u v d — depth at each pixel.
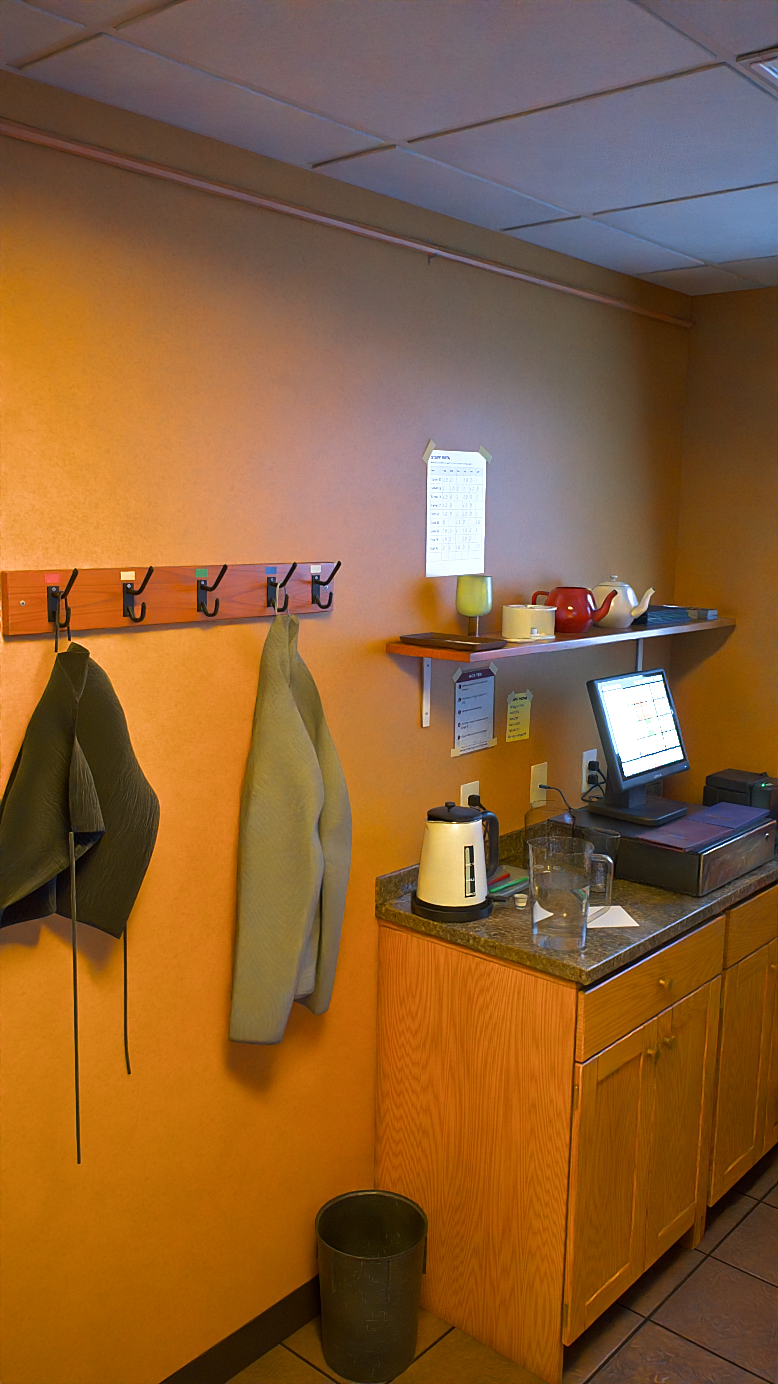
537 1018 2.318
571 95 1.751
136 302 1.919
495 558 2.765
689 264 2.908
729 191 2.258
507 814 2.932
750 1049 2.931
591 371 2.987
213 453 2.079
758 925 2.861
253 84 1.745
